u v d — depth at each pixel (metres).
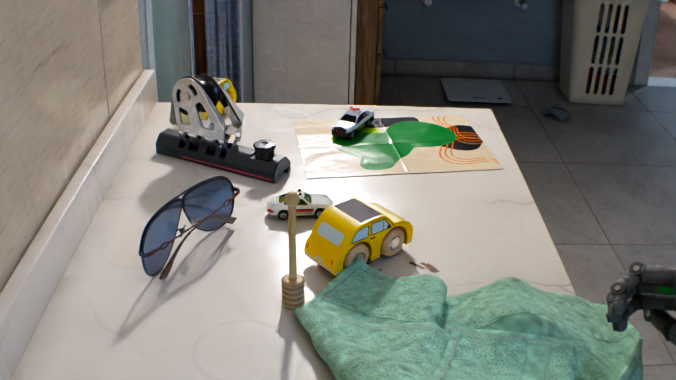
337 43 2.557
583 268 2.283
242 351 0.612
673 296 0.582
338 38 2.548
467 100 3.445
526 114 3.379
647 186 2.782
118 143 0.888
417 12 3.654
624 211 2.606
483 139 0.994
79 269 0.707
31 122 0.655
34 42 0.652
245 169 0.880
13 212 0.619
